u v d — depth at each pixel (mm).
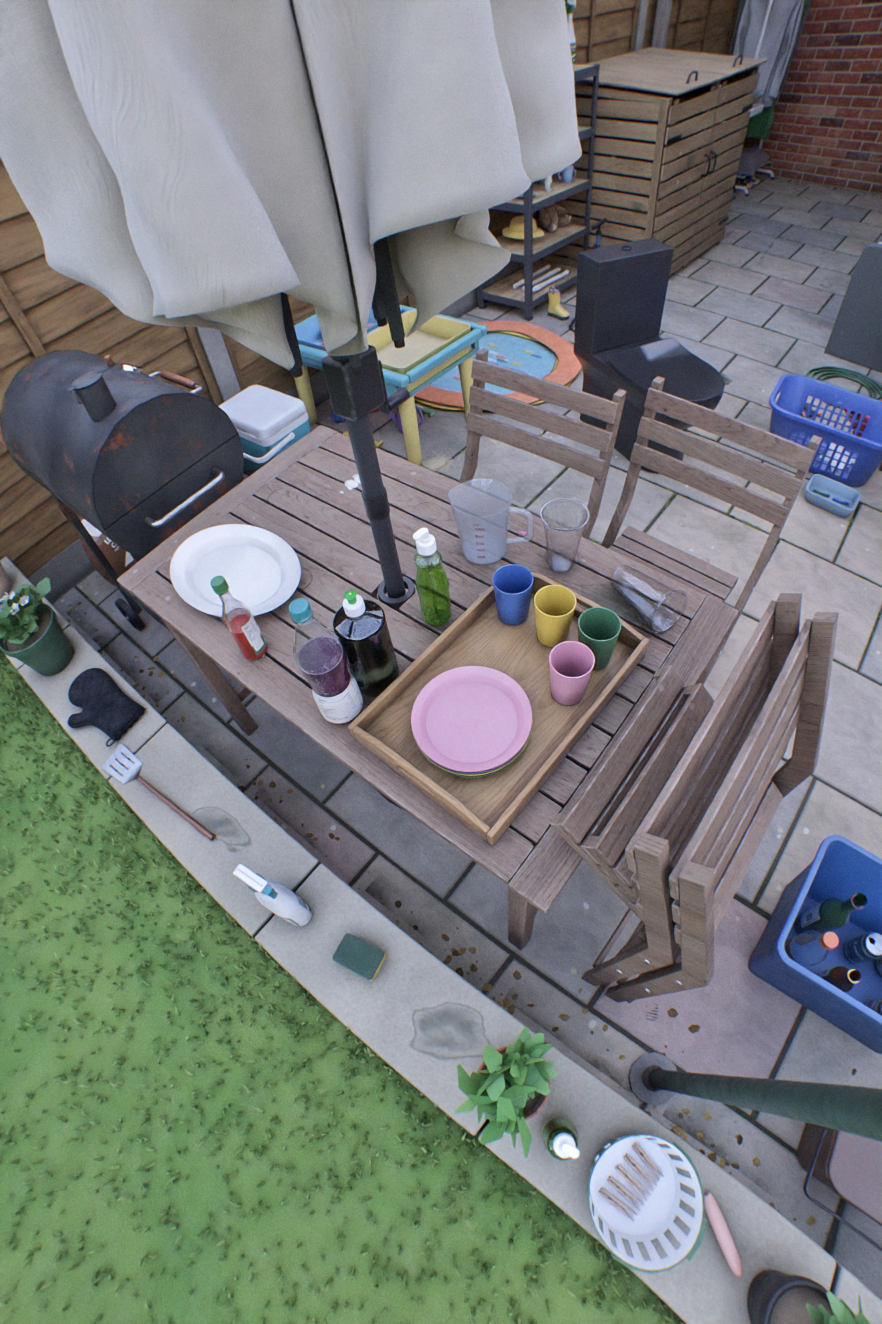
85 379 1193
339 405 876
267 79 410
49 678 1697
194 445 1416
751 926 1459
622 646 1114
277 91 420
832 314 3399
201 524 1426
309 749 1865
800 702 890
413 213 483
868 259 2631
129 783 1474
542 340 3215
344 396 853
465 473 1811
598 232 3275
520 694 1025
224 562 1331
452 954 1488
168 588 1307
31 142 480
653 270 2152
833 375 2928
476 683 1060
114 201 506
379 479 1006
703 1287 839
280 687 1127
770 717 733
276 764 1845
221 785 1457
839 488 2346
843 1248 1058
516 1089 875
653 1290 843
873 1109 446
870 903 1337
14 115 463
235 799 1433
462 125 446
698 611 1160
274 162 462
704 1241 871
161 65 333
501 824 900
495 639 1144
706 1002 1366
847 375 2936
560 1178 944
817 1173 1053
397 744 1031
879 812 1596
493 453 2659
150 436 1306
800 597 779
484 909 1549
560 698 1035
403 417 2437
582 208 3376
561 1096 1025
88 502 1289
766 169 5327
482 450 2677
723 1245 850
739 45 4269
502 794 965
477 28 411
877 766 1675
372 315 2735
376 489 1014
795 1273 839
